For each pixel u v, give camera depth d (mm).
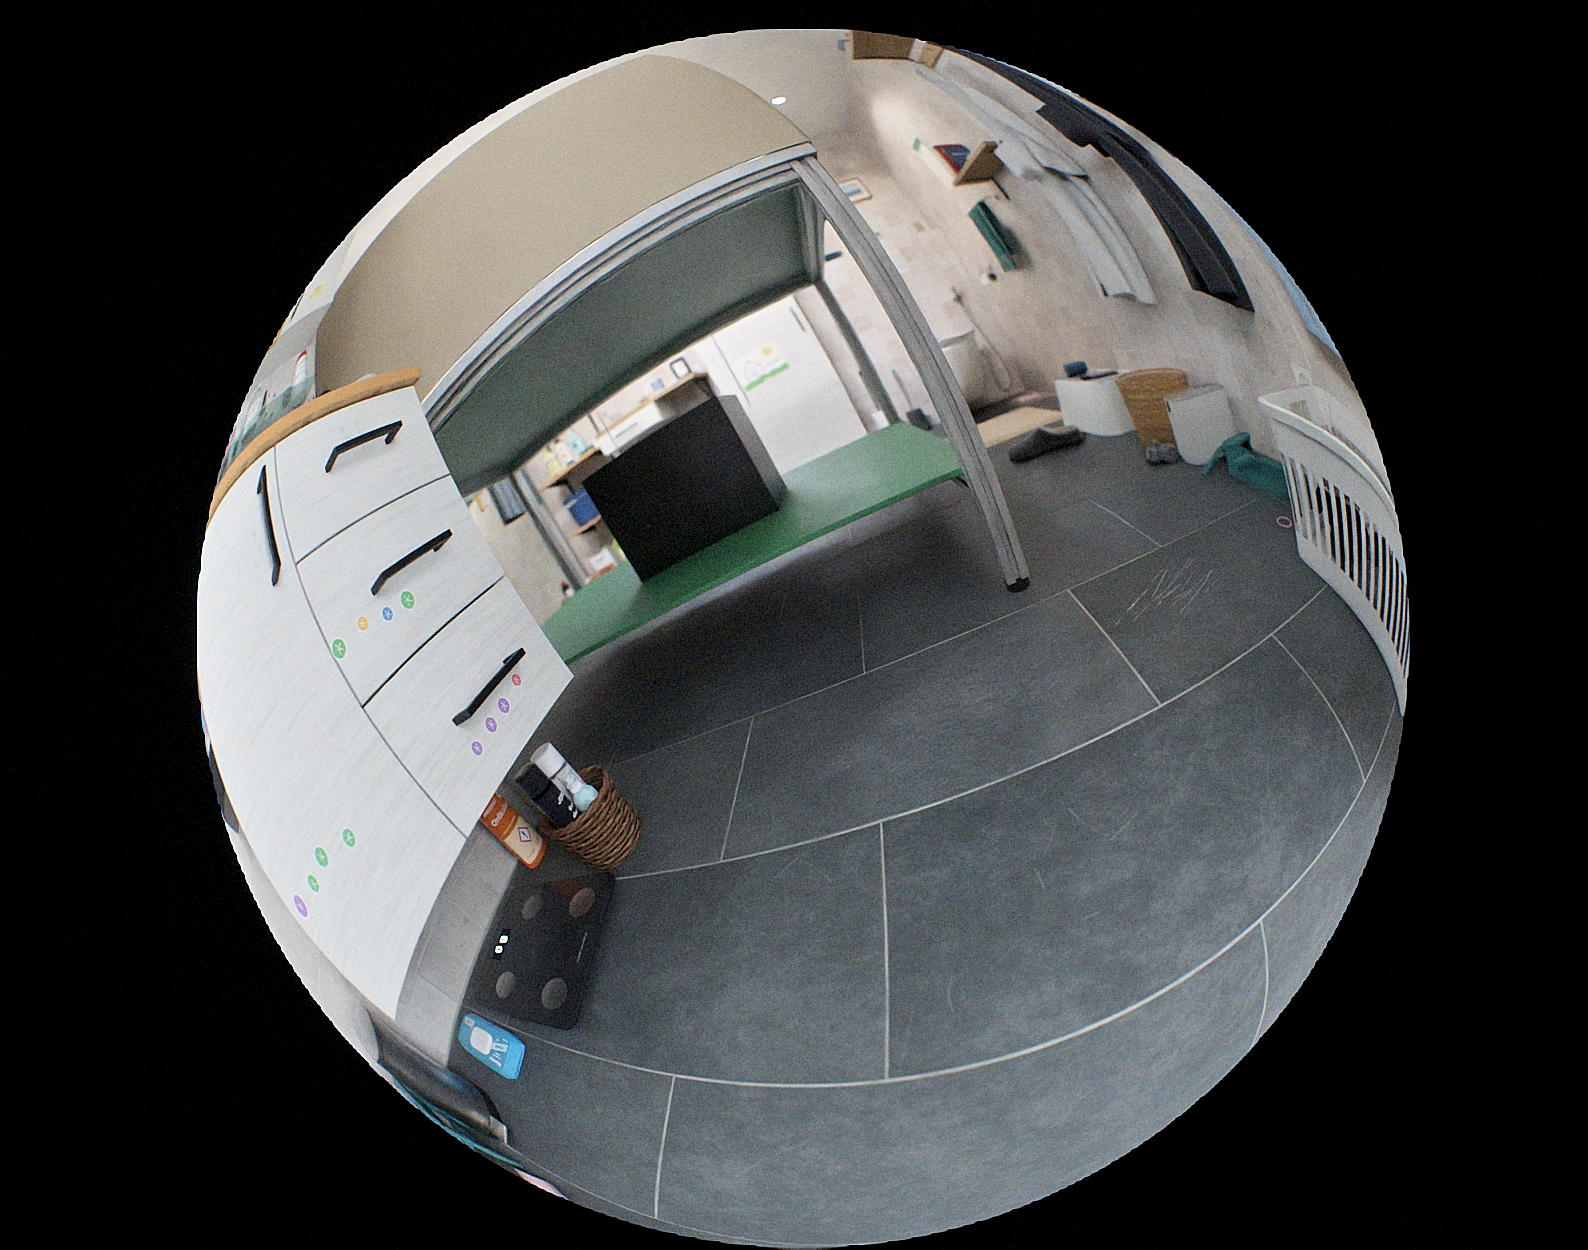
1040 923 355
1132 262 748
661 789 850
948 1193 107
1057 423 1606
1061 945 322
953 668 748
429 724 418
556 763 710
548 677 639
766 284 1288
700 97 347
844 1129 238
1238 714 376
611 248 559
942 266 2117
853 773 664
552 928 595
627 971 506
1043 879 393
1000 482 1331
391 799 329
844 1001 378
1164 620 568
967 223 1638
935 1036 304
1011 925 370
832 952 437
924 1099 245
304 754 230
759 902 539
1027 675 647
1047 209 959
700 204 526
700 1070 344
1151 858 335
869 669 863
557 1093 313
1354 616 262
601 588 1587
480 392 803
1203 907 251
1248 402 659
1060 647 655
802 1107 276
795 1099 287
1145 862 336
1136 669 536
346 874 225
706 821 718
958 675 728
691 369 2704
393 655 394
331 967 208
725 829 683
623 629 942
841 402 2447
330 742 273
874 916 456
